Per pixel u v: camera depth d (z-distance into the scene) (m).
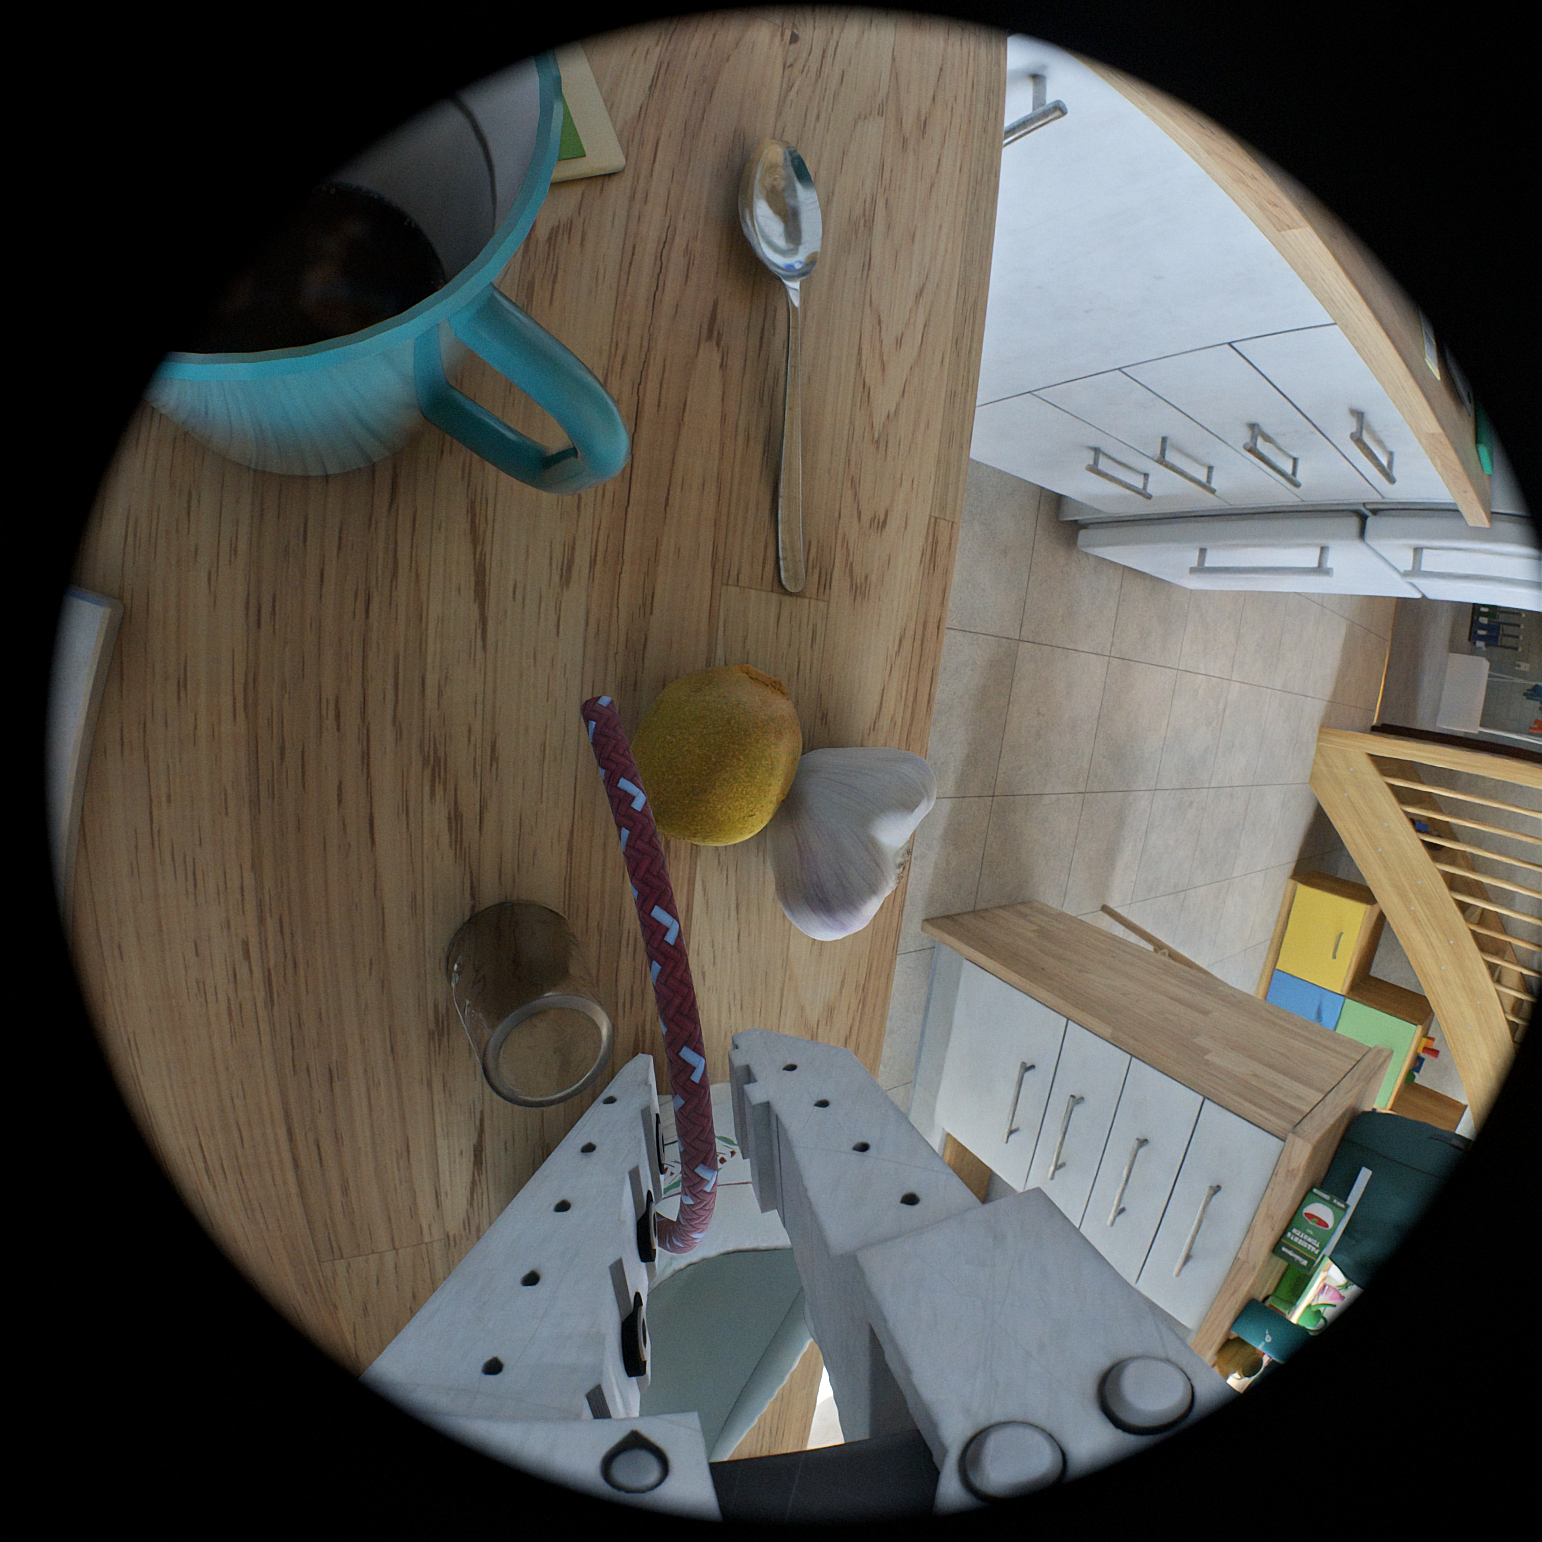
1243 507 1.266
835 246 0.205
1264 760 2.597
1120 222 0.500
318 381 0.077
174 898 0.145
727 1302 0.230
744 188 0.179
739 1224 0.162
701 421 0.195
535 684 0.186
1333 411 0.757
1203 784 2.322
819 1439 1.979
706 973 0.237
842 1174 0.069
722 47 0.168
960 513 0.257
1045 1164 1.316
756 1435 0.319
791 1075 0.089
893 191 0.212
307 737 0.157
